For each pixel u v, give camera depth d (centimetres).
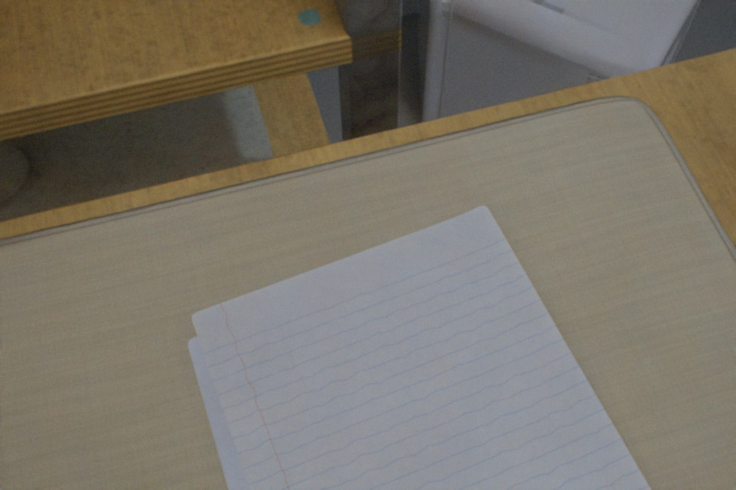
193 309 39.6
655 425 36.5
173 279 40.4
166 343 38.9
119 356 38.6
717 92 45.9
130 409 37.3
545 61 125.2
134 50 45.3
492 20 125.0
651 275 39.8
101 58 45.0
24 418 36.9
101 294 40.0
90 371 38.2
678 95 45.8
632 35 119.8
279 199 42.6
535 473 35.6
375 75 48.8
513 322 38.9
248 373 38.0
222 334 38.9
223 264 40.7
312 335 38.8
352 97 50.0
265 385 37.7
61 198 79.2
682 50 165.5
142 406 37.4
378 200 42.4
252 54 45.0
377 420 36.8
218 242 41.3
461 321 39.0
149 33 45.9
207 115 83.8
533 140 43.9
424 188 42.6
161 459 36.2
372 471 35.8
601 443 36.0
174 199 42.9
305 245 41.2
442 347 38.4
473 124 45.1
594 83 46.3
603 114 44.7
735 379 37.2
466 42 131.0
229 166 79.9
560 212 41.7
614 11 121.6
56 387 37.7
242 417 37.0
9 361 38.1
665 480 35.4
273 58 45.4
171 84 45.0
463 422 36.7
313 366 38.1
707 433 36.2
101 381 38.0
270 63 45.7
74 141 82.6
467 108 143.3
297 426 36.8
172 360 38.5
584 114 44.8
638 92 45.9
